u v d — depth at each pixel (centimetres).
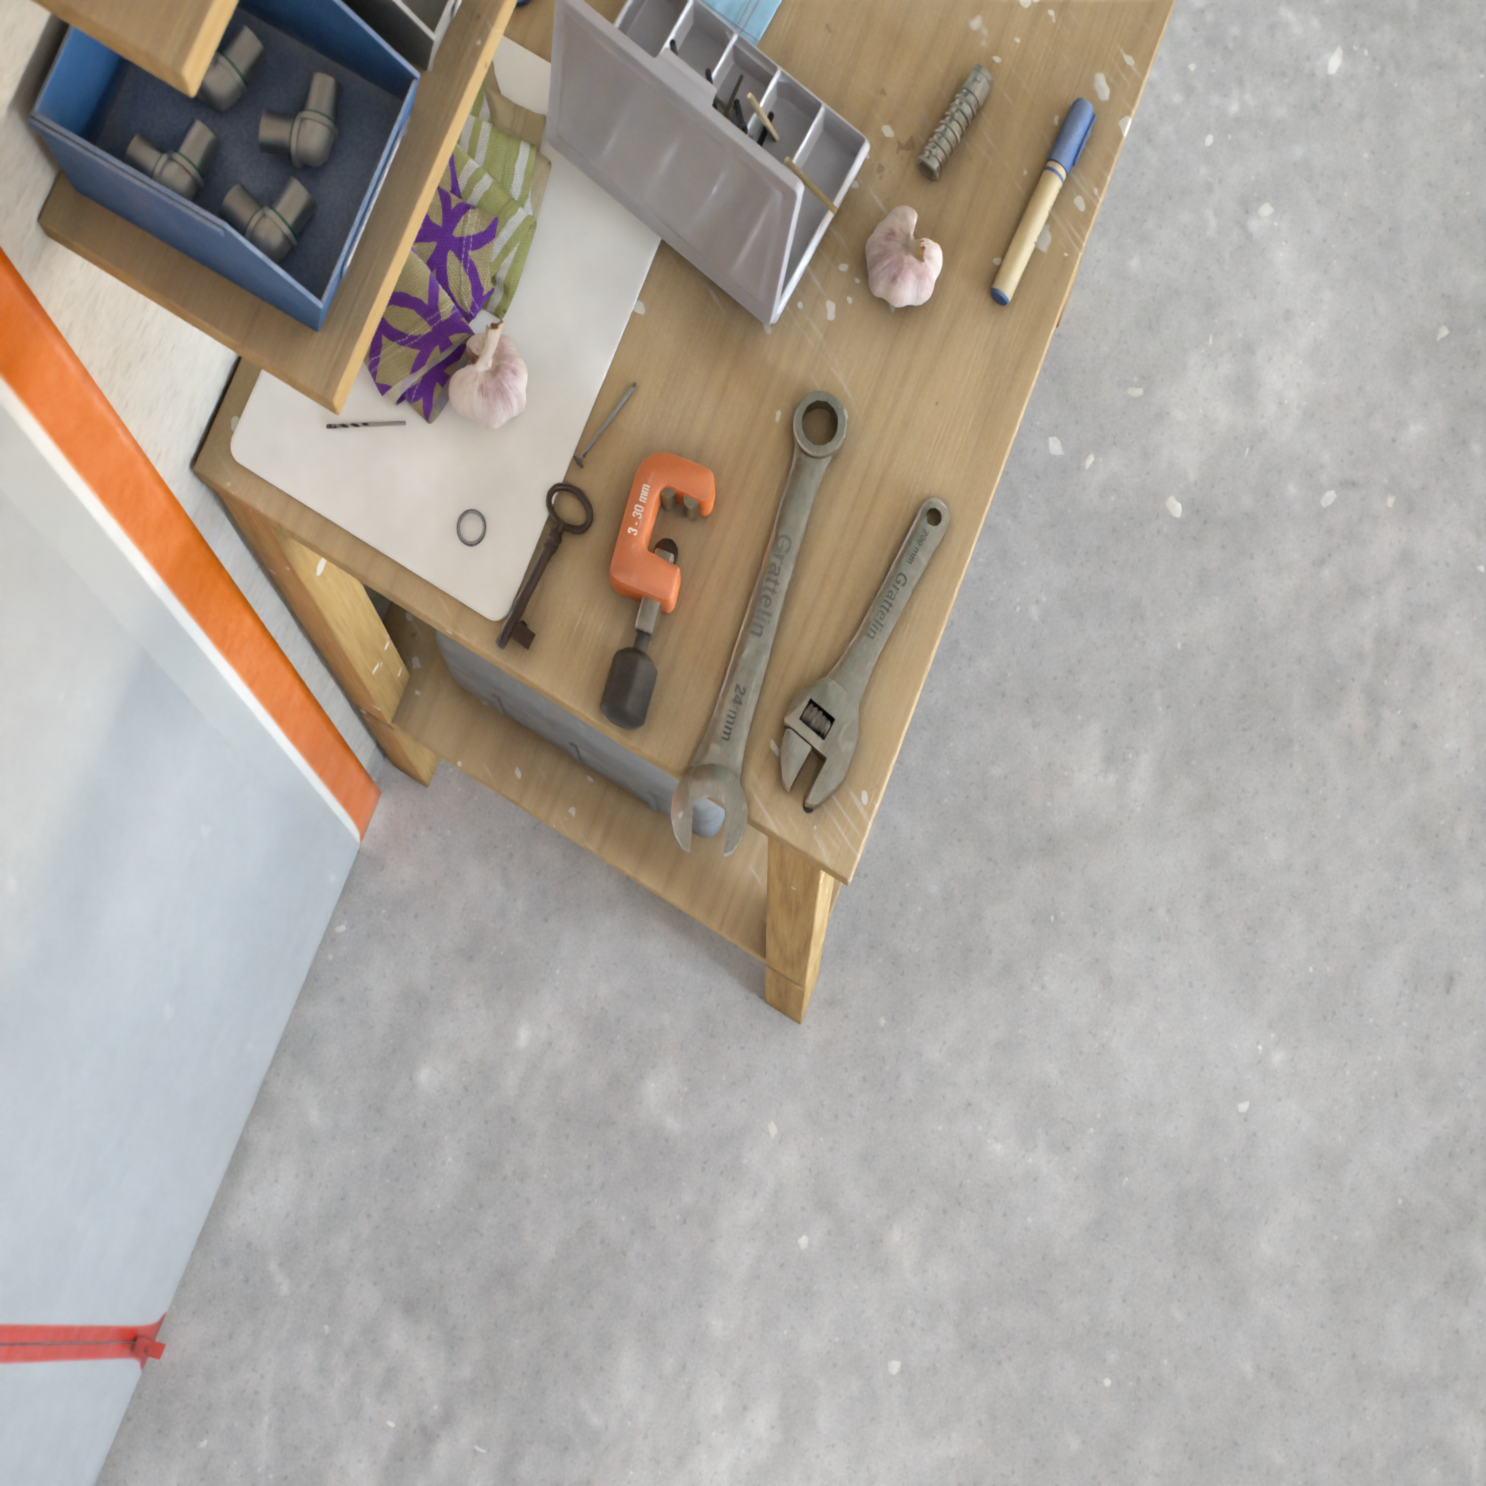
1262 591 230.7
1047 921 224.5
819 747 144.5
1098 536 231.9
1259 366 235.3
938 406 150.3
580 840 201.9
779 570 147.2
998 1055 222.0
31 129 114.1
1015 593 230.9
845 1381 216.3
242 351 117.0
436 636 194.1
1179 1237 218.6
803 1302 217.7
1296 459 233.4
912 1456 214.9
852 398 150.5
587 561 148.5
